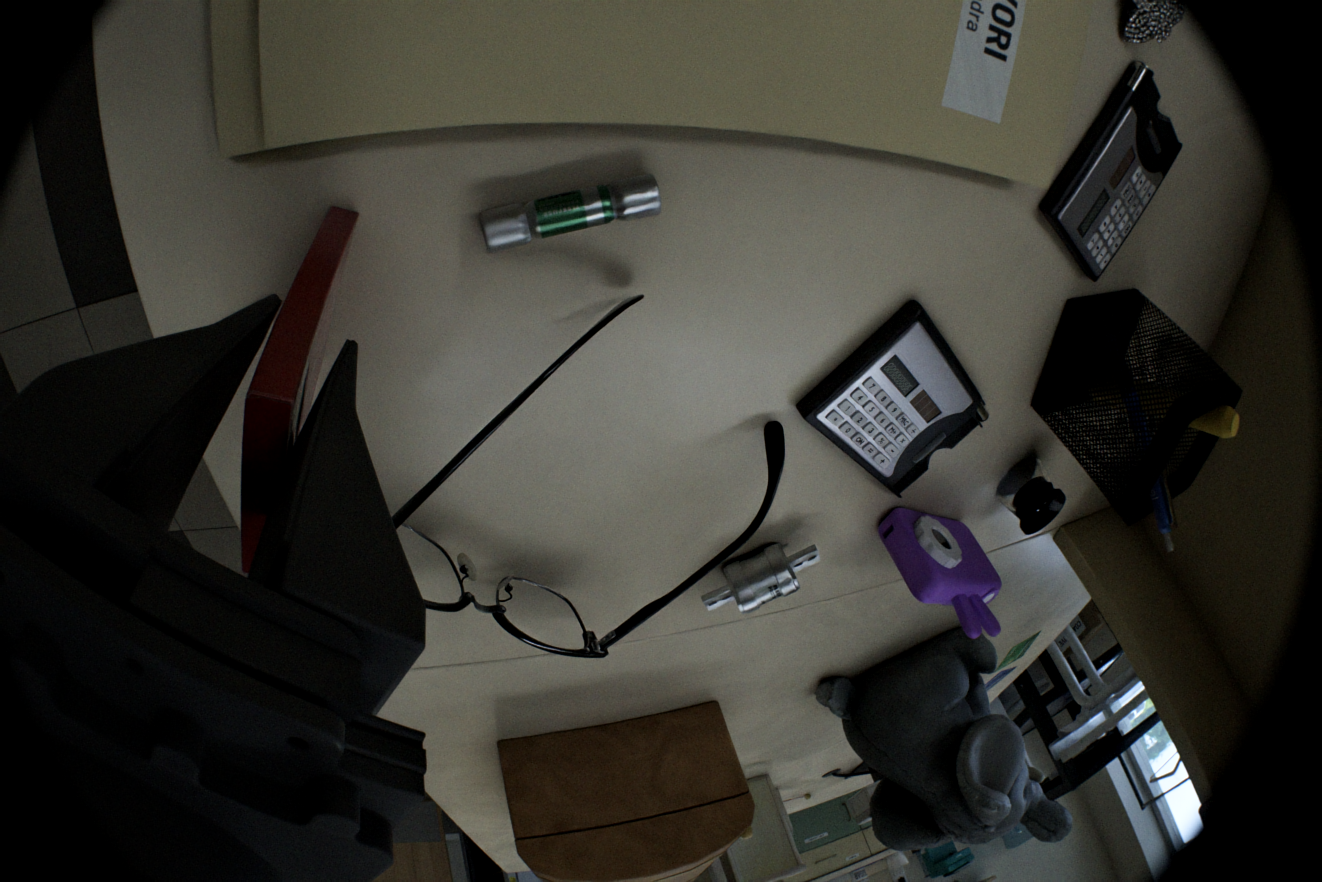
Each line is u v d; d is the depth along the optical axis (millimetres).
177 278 159
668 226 198
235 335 95
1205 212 251
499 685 372
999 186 214
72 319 751
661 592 338
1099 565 421
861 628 451
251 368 189
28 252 630
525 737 437
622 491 276
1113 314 281
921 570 310
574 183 181
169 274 156
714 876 2607
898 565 325
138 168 130
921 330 242
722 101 156
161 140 128
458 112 141
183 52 114
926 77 160
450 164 166
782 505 313
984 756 423
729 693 468
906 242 224
